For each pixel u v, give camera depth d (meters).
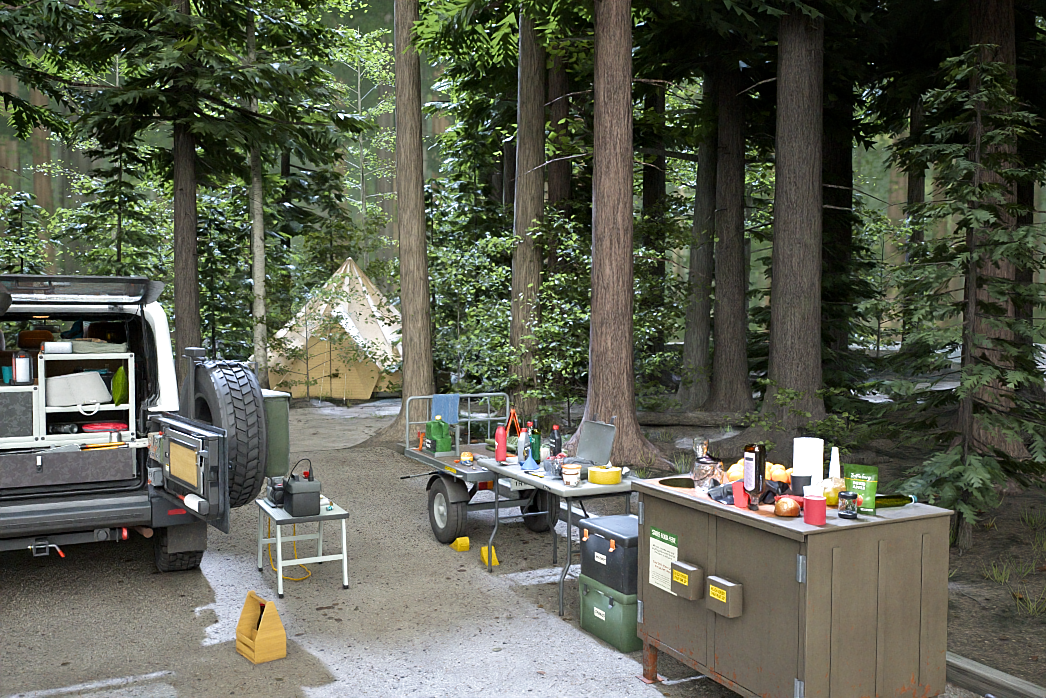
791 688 3.432
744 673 3.669
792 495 3.740
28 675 4.359
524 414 13.104
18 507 5.110
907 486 6.090
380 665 4.507
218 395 4.682
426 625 5.087
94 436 5.387
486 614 5.277
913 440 6.652
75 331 5.751
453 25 10.852
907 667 3.606
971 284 6.496
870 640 3.507
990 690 4.132
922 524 3.609
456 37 11.941
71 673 4.391
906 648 3.598
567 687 4.249
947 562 3.684
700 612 3.916
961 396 6.121
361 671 4.430
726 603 3.657
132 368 5.464
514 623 5.125
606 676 4.379
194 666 4.486
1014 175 6.495
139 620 5.154
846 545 3.428
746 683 3.659
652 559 4.229
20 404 5.209
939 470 5.978
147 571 6.130
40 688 4.217
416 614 5.272
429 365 12.884
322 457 11.004
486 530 7.323
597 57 10.062
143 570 6.154
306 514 5.639
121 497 5.349
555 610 5.341
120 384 5.436
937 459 6.307
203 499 4.521
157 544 6.163
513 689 4.224
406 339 12.800
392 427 13.092
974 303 6.496
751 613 3.625
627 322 10.154
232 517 7.758
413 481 9.451
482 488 6.405
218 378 4.752
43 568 6.194
